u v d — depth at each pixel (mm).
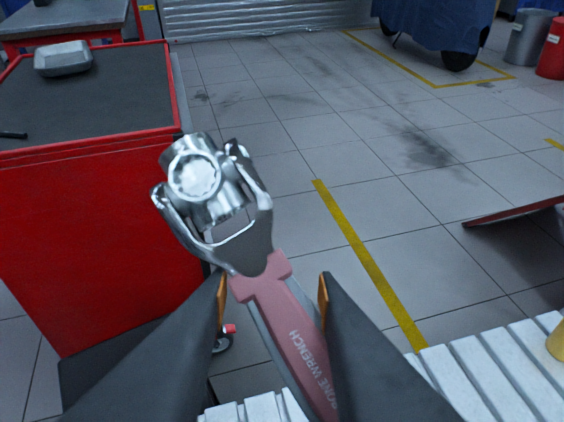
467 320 1391
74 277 868
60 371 869
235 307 1463
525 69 3501
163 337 127
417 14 3443
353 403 107
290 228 1816
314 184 2096
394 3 3874
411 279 1552
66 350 1019
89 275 877
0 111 819
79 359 890
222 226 1838
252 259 170
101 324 992
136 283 933
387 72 3479
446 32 3243
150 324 964
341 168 2218
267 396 415
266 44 4285
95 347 915
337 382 128
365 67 3599
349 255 1667
